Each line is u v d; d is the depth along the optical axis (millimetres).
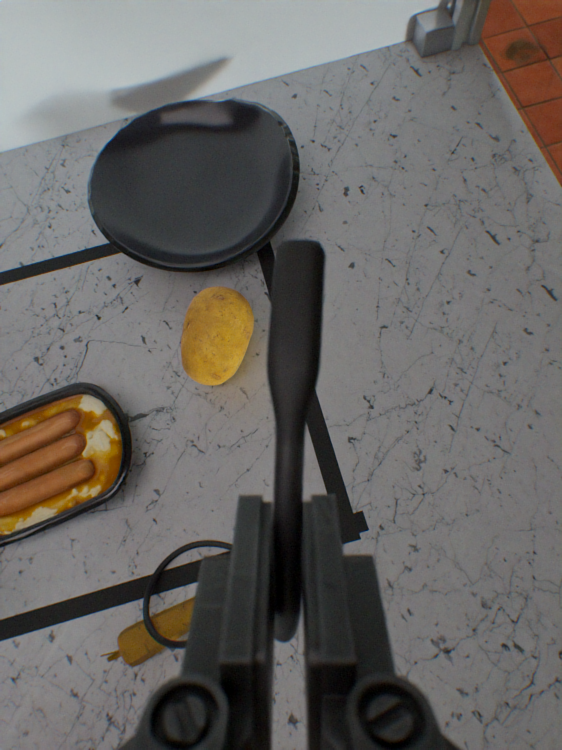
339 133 663
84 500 503
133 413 557
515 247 586
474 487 501
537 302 561
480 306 565
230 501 517
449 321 562
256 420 543
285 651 467
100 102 672
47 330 601
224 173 635
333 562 92
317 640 80
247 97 697
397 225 609
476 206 609
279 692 456
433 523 493
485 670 449
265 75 699
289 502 102
